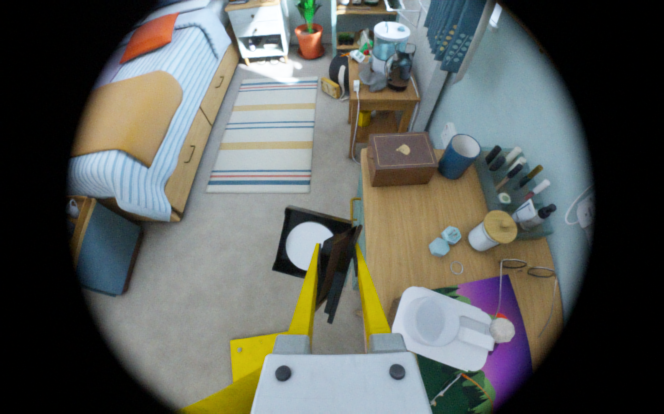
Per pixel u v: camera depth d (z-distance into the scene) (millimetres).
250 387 667
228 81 1906
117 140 906
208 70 1559
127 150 923
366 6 1775
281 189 1488
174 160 1235
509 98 666
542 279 477
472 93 882
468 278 490
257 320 1146
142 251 1323
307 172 1542
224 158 1619
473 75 863
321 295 205
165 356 1059
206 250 1321
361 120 1460
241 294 1206
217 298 1198
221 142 1690
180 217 1408
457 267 502
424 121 1301
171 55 1233
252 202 1456
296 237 253
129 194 964
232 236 1356
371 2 1736
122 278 1164
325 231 250
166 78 1131
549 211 452
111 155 895
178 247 1332
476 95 855
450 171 577
